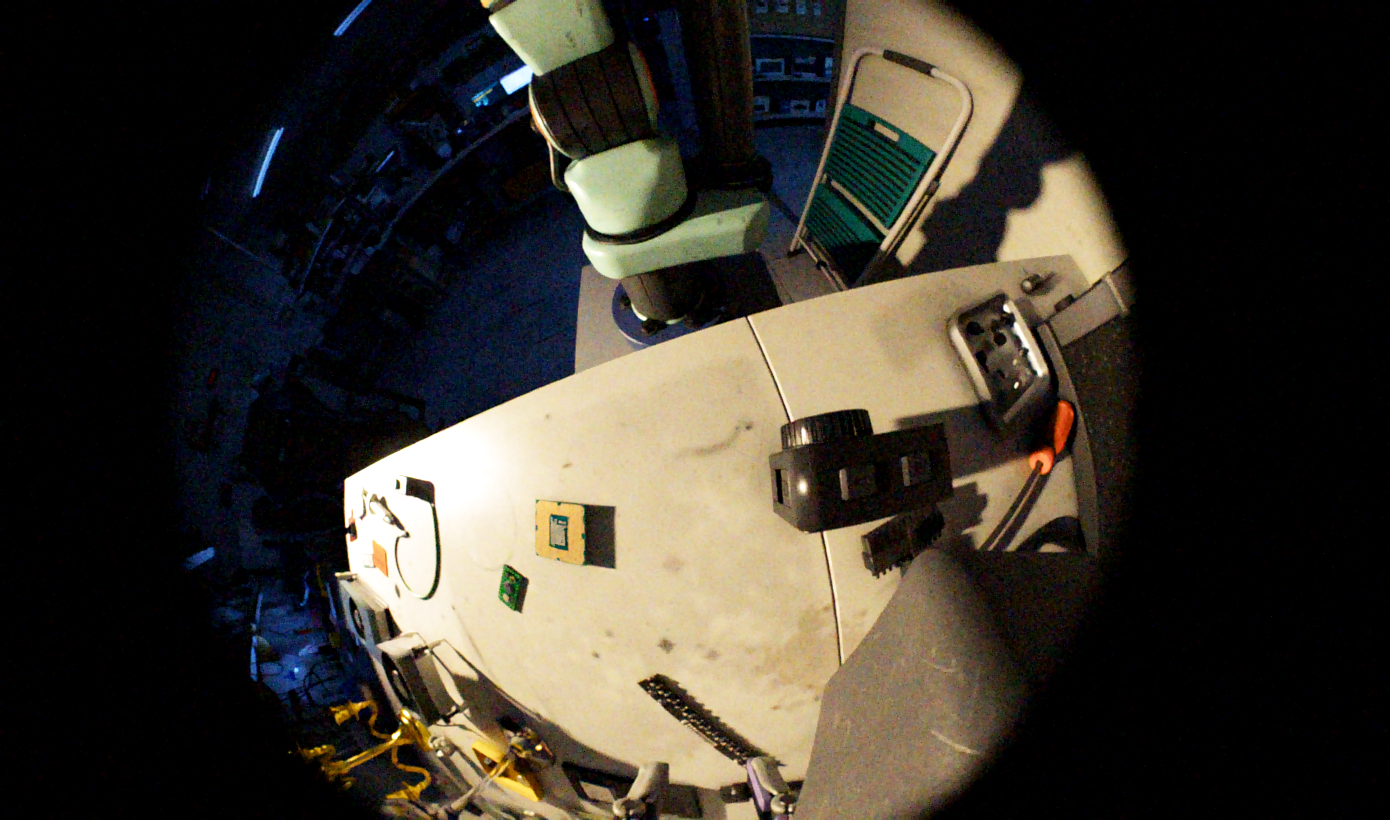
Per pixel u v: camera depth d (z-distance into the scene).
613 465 0.141
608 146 0.125
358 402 2.041
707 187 0.180
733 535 0.115
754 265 0.356
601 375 0.159
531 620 0.126
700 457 0.130
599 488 0.140
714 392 0.137
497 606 0.135
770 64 0.843
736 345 0.141
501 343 1.284
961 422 0.088
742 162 0.159
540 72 0.065
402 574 0.170
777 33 0.579
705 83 0.097
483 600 0.138
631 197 0.152
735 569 0.110
